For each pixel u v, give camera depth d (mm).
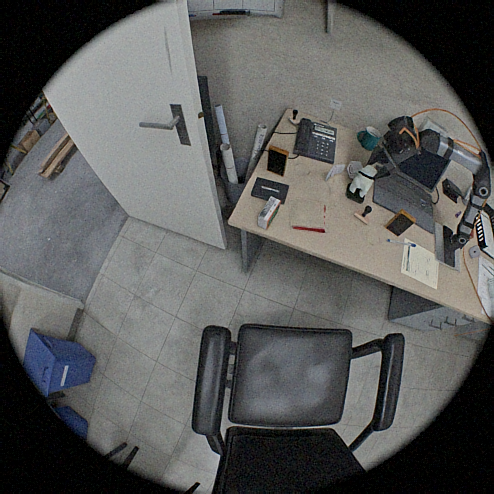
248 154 1481
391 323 1292
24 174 1953
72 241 1533
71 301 1182
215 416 513
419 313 951
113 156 885
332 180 829
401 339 591
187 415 1076
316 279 1429
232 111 1180
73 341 1213
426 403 996
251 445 562
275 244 1525
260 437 628
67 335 1164
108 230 1570
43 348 755
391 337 603
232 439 608
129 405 1069
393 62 551
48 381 681
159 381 1160
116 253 1495
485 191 397
